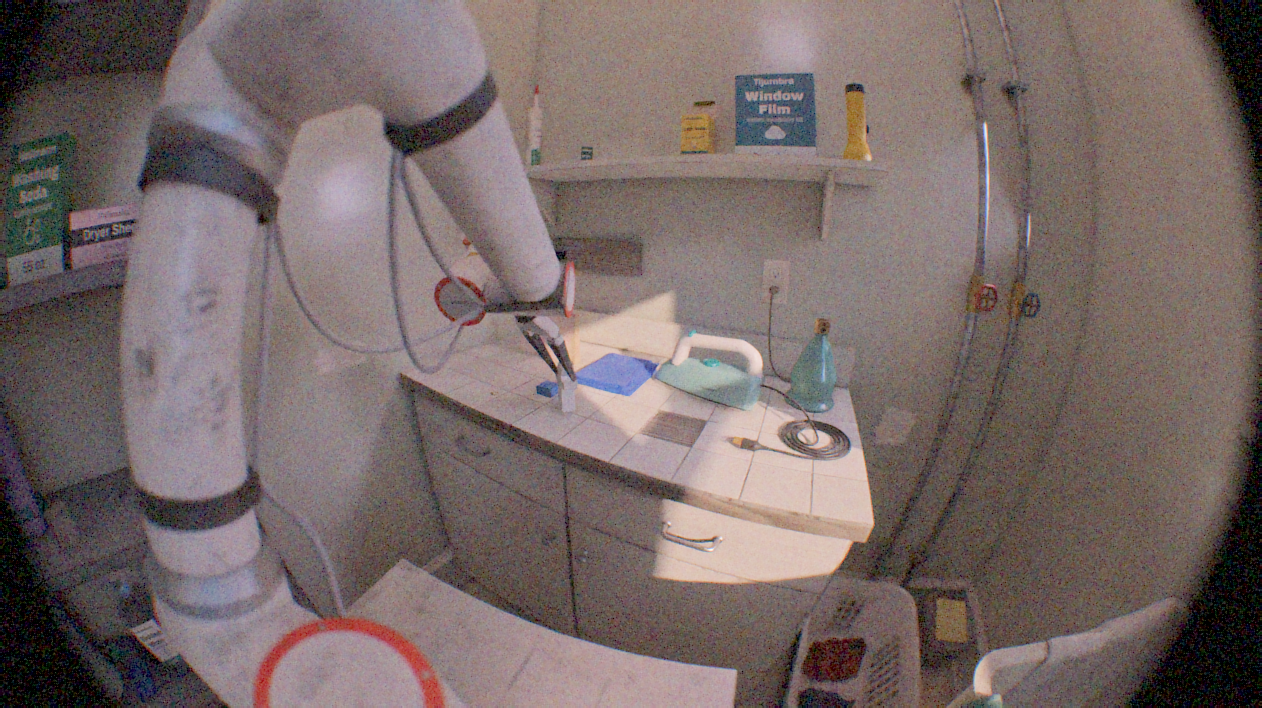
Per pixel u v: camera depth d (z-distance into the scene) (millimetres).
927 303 733
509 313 485
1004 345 595
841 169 632
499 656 256
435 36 140
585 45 1051
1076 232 458
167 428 82
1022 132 475
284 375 578
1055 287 520
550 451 638
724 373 789
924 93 635
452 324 422
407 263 865
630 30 971
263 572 113
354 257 724
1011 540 551
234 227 131
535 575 803
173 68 81
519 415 717
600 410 759
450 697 105
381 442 818
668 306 1077
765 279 929
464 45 159
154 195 80
